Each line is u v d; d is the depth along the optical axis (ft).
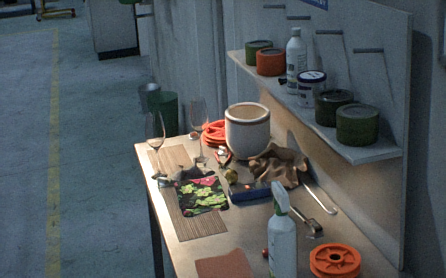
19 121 19.780
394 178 5.308
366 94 5.628
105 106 20.491
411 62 5.088
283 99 6.547
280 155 7.525
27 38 32.254
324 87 6.211
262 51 7.569
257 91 9.650
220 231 6.338
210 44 13.974
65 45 29.881
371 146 5.213
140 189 14.439
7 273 11.571
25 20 37.475
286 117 7.944
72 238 12.583
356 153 5.105
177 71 17.229
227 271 5.632
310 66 6.897
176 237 6.306
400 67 4.972
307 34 6.863
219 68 14.154
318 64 6.660
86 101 21.180
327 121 5.677
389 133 5.294
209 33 13.895
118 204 13.820
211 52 14.033
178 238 6.278
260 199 6.923
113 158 16.307
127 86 22.466
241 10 9.962
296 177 7.169
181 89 16.942
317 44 6.616
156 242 9.064
